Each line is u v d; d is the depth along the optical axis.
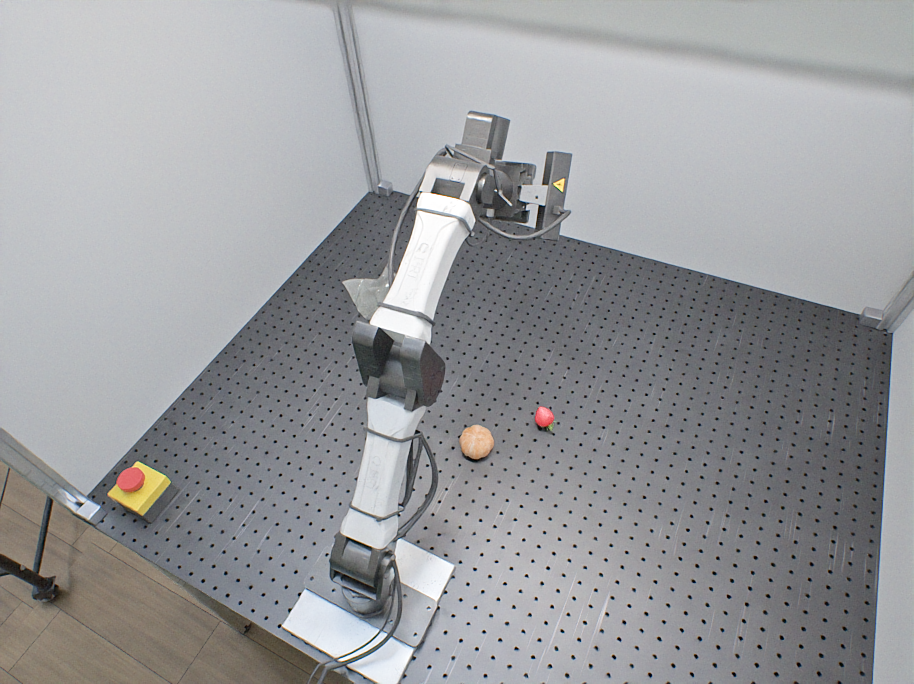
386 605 0.865
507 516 0.963
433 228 0.707
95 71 0.813
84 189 0.852
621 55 1.035
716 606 0.857
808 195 1.061
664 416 1.063
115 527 0.992
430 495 0.828
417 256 0.701
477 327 1.224
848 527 0.918
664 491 0.979
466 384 1.134
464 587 0.896
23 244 0.800
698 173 1.126
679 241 1.254
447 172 0.723
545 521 0.953
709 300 1.232
